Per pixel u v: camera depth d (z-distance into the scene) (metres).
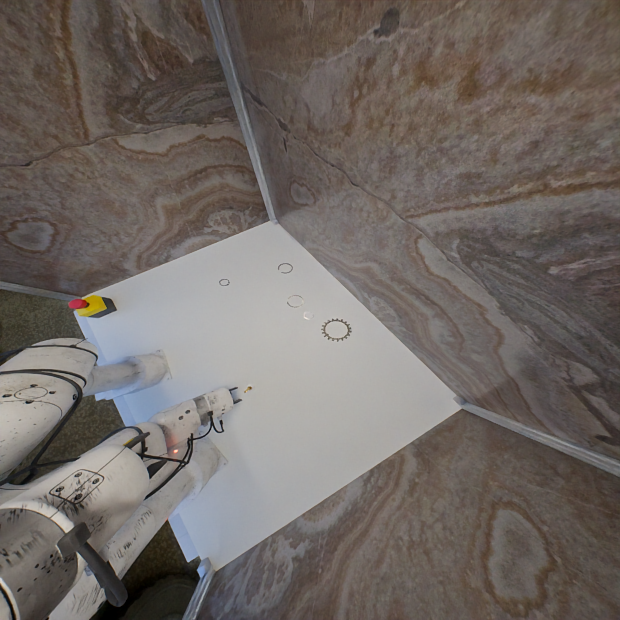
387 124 0.191
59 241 0.433
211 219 0.577
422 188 0.207
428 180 0.197
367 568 0.279
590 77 0.100
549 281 0.174
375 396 0.501
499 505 0.273
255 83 0.300
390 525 0.317
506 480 0.297
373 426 0.479
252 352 0.545
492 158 0.149
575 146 0.117
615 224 0.125
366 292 0.506
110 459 0.141
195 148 0.395
